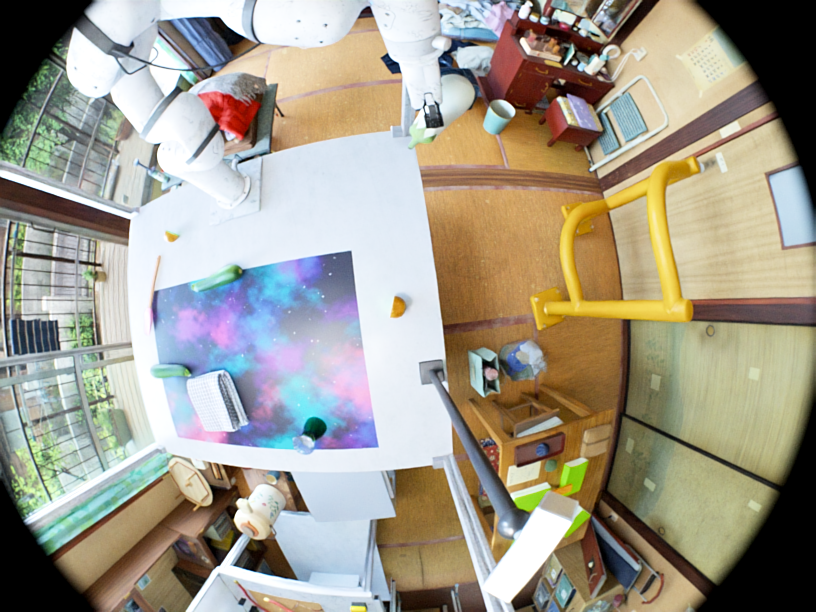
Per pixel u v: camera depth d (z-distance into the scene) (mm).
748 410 492
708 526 483
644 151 1045
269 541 1614
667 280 595
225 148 1226
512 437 1433
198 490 1183
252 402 696
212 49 1337
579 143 1474
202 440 696
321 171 697
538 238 1615
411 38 208
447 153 1614
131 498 833
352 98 1614
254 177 682
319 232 697
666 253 578
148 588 547
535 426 1179
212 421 635
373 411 697
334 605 743
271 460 697
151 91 236
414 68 258
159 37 861
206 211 697
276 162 697
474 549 324
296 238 697
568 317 1614
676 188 898
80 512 461
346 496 1063
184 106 283
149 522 872
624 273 1562
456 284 1614
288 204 697
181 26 923
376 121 1614
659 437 1122
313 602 742
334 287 696
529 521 116
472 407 1509
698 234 818
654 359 1302
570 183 1617
